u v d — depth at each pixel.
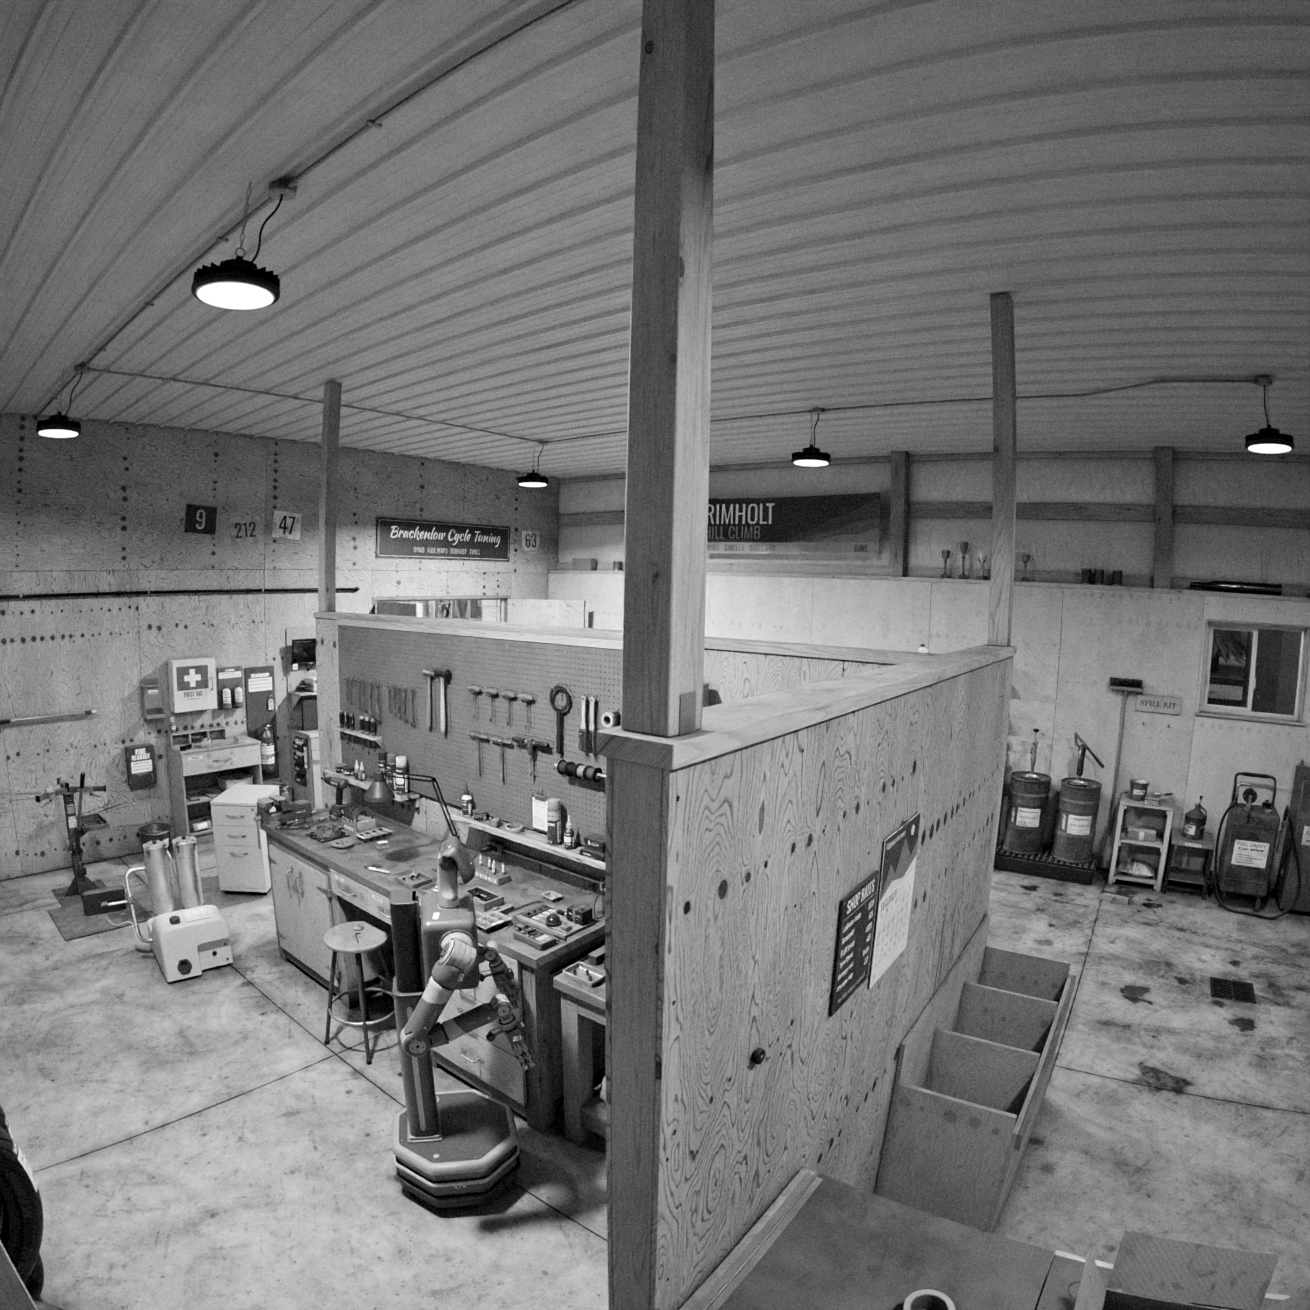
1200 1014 3.635
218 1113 2.806
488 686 3.790
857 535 7.260
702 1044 1.205
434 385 4.939
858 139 1.921
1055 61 1.410
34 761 4.965
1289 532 5.126
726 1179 1.343
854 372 4.449
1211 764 5.490
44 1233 1.837
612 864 1.133
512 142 1.992
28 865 4.914
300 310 3.329
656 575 1.066
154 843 4.139
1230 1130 2.620
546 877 3.687
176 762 5.779
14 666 4.802
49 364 3.606
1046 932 4.921
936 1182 2.206
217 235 2.411
